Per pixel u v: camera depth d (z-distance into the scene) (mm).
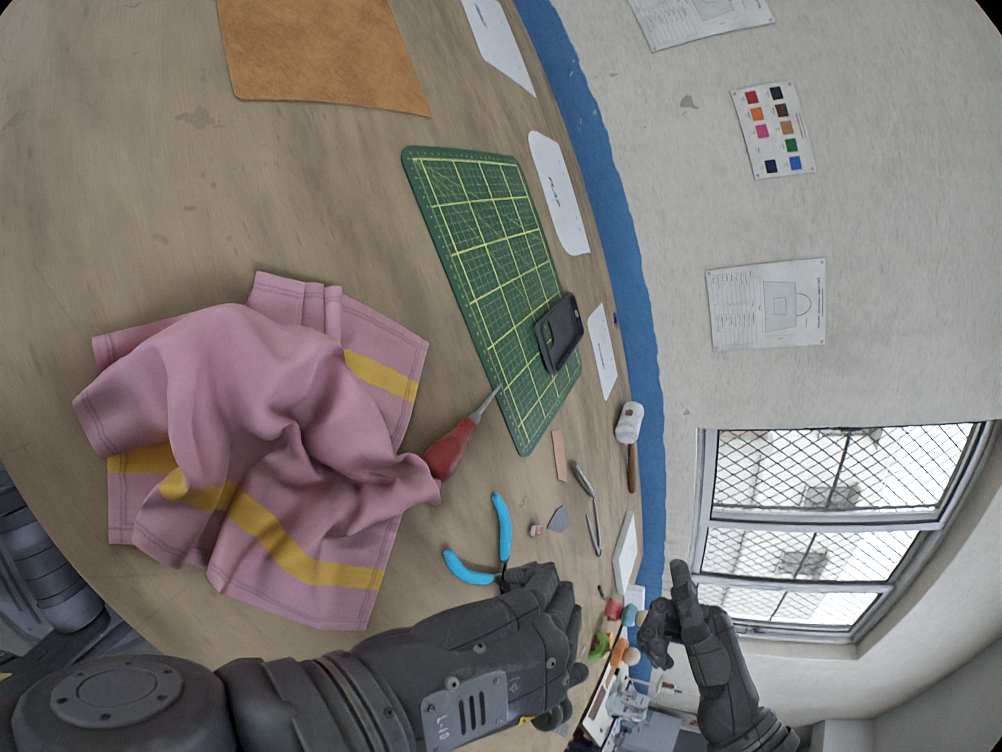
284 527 151
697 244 604
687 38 365
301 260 168
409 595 222
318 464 171
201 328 101
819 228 423
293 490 160
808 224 435
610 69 491
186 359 94
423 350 249
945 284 261
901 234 302
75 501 65
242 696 51
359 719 64
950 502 381
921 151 191
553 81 568
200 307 122
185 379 94
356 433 164
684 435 840
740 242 545
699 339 702
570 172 564
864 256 380
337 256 188
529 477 376
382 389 216
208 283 124
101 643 184
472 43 311
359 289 203
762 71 327
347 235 194
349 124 185
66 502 61
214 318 107
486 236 319
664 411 846
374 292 213
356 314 200
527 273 386
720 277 605
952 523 374
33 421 52
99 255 75
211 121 107
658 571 1155
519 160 393
